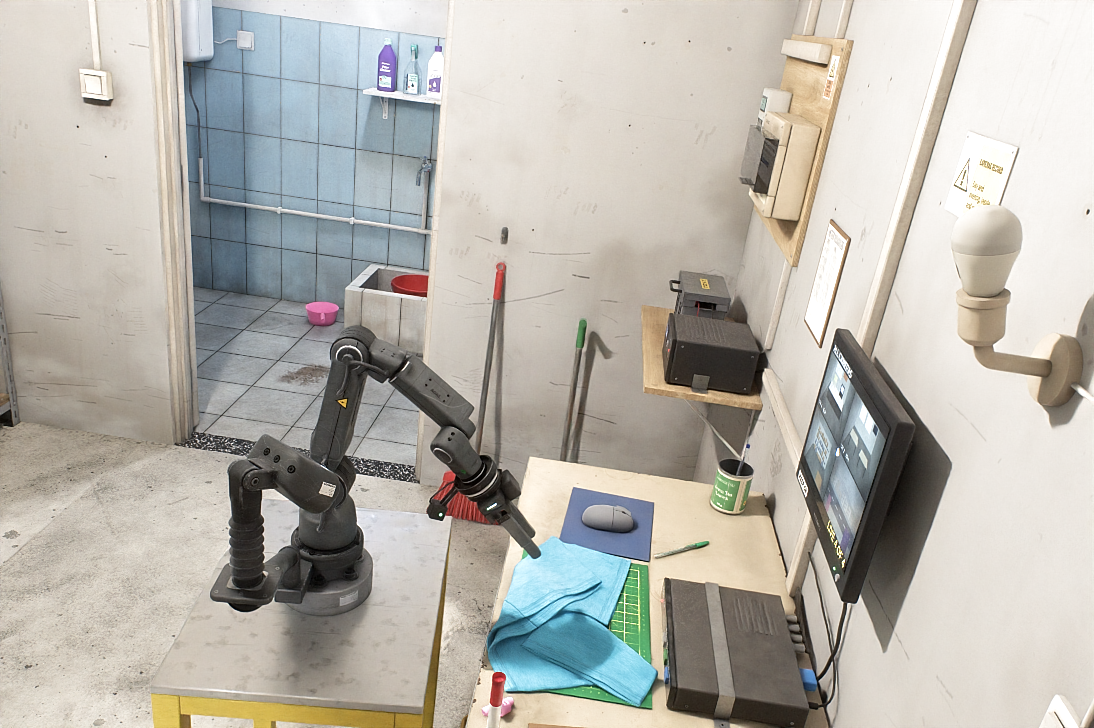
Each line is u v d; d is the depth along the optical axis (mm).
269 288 4728
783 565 1663
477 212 2742
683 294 2411
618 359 2896
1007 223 754
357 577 1345
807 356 1757
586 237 2741
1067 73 897
